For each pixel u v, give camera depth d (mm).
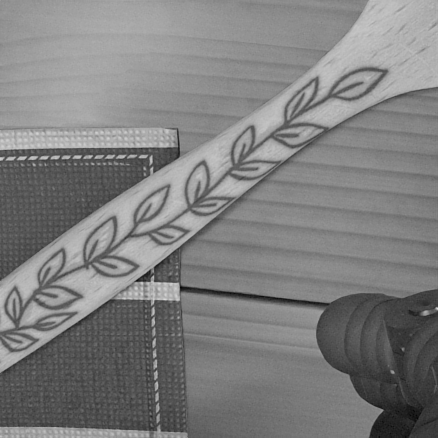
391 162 315
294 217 321
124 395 335
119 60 315
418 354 117
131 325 330
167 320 328
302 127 299
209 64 313
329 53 298
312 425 334
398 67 295
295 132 299
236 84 314
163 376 332
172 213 305
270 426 335
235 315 328
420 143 313
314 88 297
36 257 314
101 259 308
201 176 302
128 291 328
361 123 313
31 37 316
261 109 301
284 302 327
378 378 129
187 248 326
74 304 312
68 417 338
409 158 314
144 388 334
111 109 319
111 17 313
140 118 318
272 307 327
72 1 313
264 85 313
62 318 314
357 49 295
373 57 295
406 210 317
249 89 314
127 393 334
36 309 313
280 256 324
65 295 311
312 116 299
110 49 315
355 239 320
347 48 296
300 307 326
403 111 311
